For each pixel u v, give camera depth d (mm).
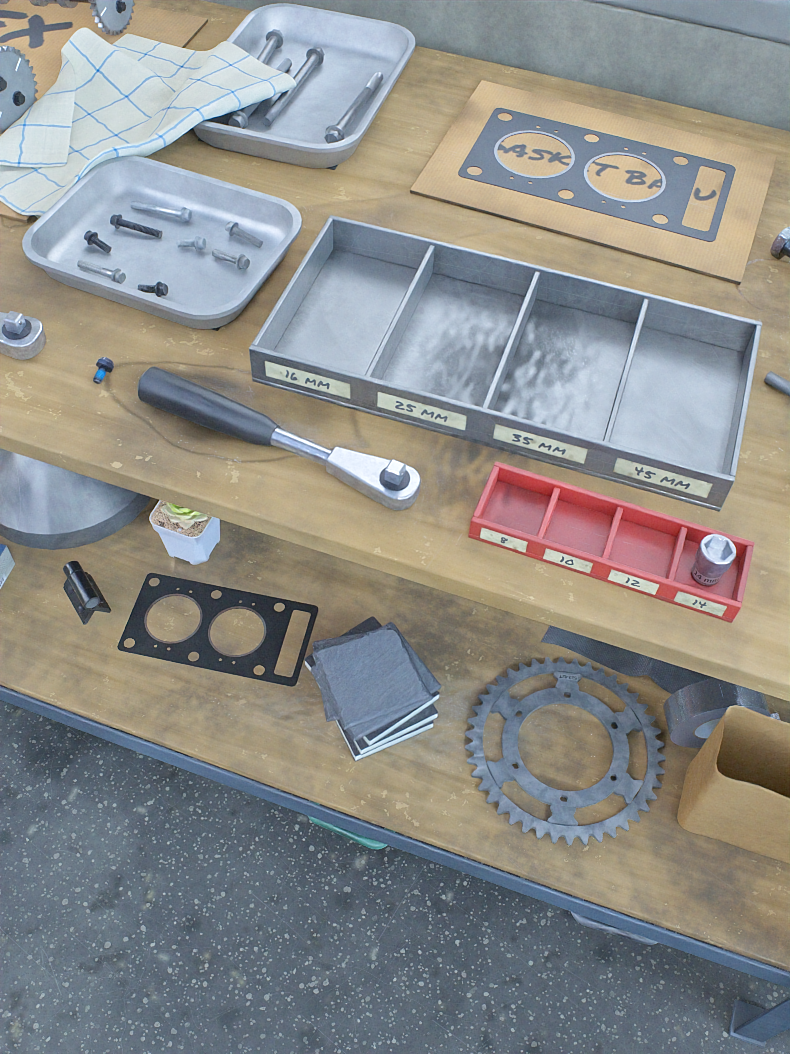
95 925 1250
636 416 687
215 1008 1199
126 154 801
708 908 1029
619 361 717
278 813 1342
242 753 1112
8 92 833
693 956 1250
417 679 1104
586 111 900
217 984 1215
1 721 1404
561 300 745
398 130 879
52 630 1193
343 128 855
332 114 885
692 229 806
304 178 835
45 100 850
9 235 783
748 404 703
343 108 891
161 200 807
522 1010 1209
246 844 1316
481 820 1077
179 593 1227
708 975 1237
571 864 1052
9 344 691
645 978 1234
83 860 1296
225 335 726
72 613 1207
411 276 763
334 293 749
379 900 1280
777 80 900
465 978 1228
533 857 1055
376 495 633
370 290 752
